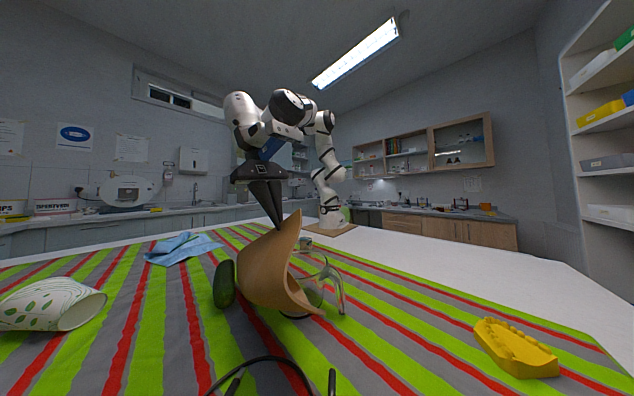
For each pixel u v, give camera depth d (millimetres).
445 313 269
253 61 1821
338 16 1364
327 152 830
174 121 1787
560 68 710
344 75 2007
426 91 2096
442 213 1472
